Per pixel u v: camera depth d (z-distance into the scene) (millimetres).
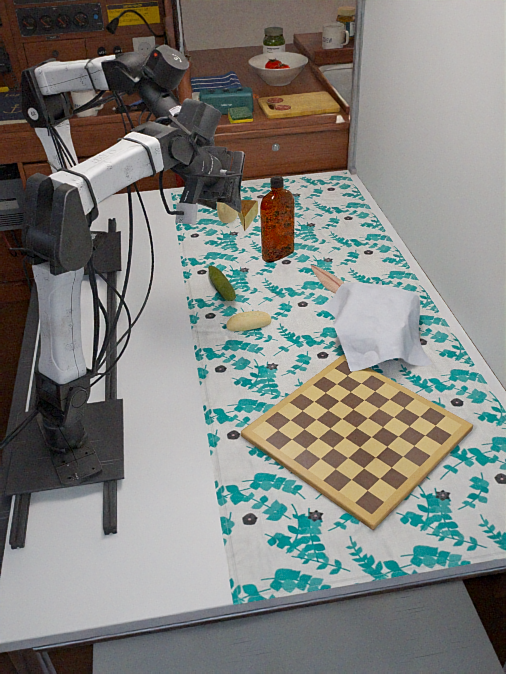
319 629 1431
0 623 947
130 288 1618
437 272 1546
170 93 1328
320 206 1918
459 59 1299
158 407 1286
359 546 1024
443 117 1405
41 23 2453
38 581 998
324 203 1931
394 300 1410
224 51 2742
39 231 982
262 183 2052
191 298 1573
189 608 955
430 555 1007
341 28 2506
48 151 1522
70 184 948
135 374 1365
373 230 1796
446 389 1294
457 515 1062
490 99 1200
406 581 998
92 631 942
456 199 1395
